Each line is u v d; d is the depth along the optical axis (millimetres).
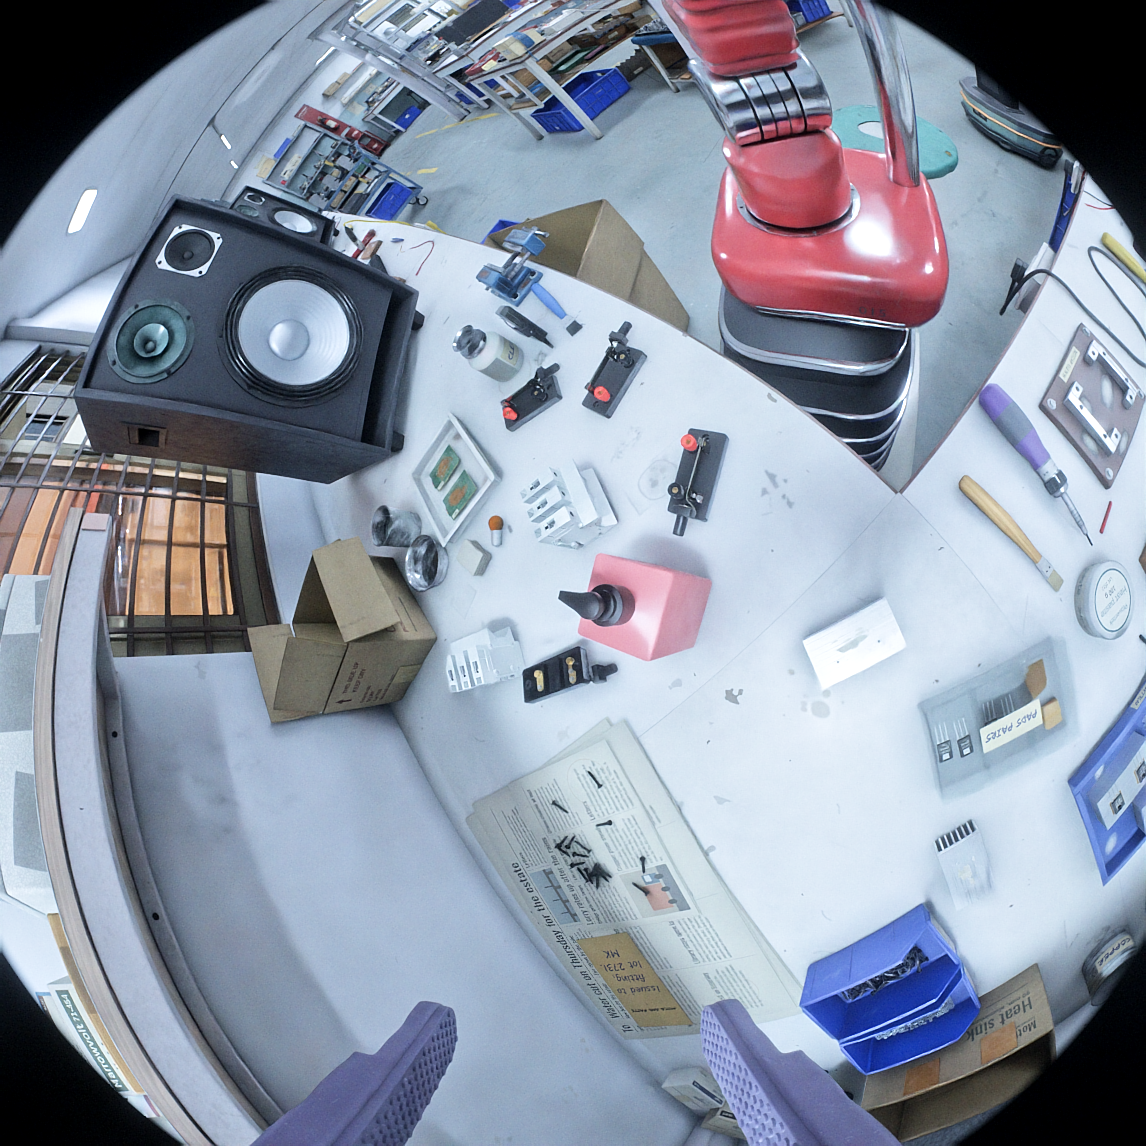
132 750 355
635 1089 383
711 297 1199
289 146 2895
